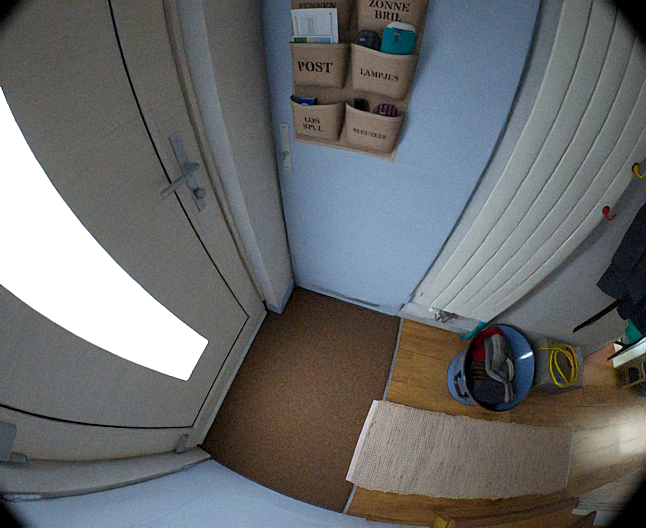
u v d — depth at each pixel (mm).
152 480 396
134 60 233
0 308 121
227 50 358
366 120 491
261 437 925
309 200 872
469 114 410
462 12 222
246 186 669
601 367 808
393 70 372
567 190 338
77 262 294
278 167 811
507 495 521
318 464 839
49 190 201
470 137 455
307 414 1012
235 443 892
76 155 229
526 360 869
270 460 848
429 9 250
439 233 748
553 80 193
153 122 355
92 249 327
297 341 1272
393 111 457
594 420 566
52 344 233
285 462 844
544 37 161
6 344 125
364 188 735
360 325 1329
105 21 132
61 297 262
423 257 873
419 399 1025
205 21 259
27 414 131
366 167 669
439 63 347
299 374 1151
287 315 1375
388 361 1180
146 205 438
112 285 395
